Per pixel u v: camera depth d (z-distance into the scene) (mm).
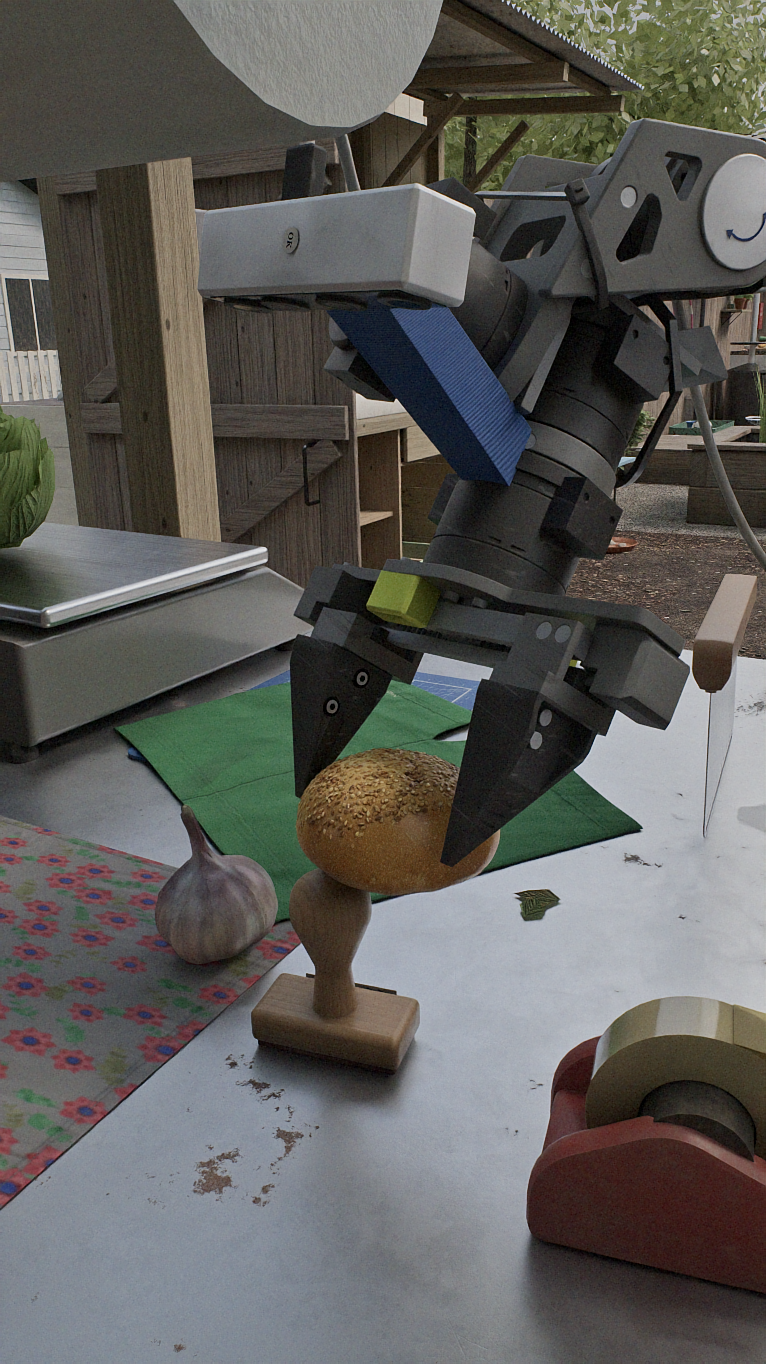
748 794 614
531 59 3731
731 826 575
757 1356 279
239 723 732
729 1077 298
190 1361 282
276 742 696
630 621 314
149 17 112
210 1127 365
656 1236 300
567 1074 348
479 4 3216
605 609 322
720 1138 290
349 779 361
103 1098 380
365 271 266
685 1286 300
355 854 343
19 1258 315
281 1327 291
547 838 561
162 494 1395
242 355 2879
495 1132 360
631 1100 311
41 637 672
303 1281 305
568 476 361
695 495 6202
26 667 663
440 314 314
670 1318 291
